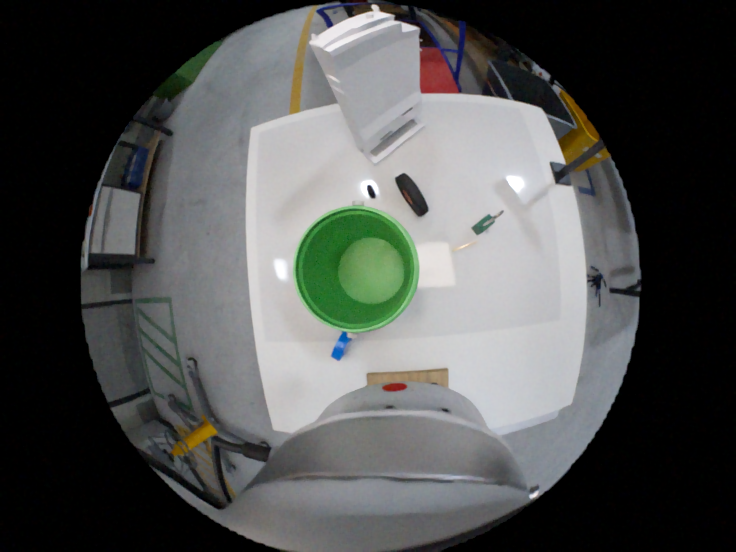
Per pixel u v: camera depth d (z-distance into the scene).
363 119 0.377
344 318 0.386
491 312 0.496
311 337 0.565
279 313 0.576
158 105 1.450
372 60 0.249
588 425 1.051
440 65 0.656
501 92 0.687
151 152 1.430
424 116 0.505
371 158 0.518
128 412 1.264
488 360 0.499
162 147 1.653
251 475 1.559
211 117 1.527
